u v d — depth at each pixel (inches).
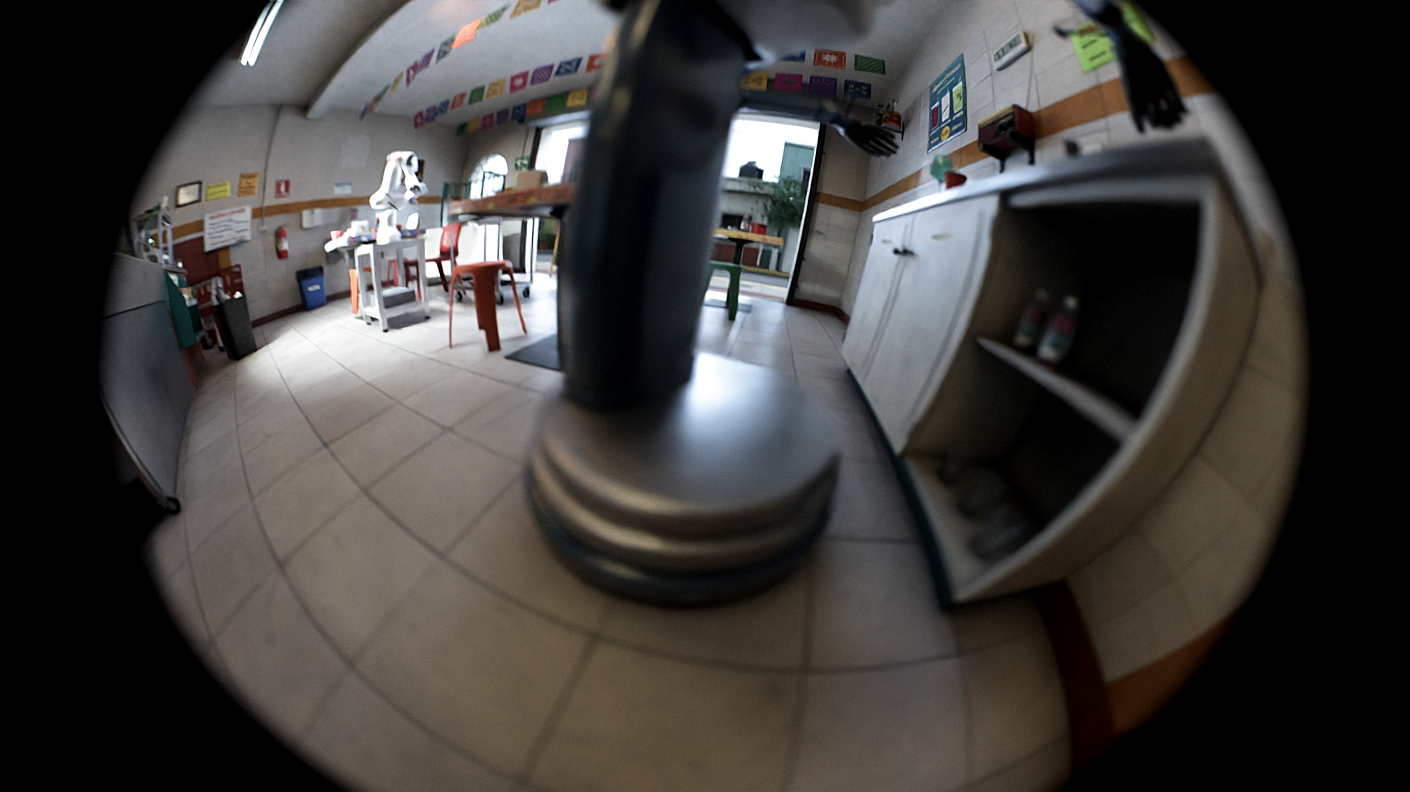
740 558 12.44
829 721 6.04
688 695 8.39
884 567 17.78
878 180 82.57
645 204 13.20
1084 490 11.36
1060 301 15.46
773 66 63.52
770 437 17.45
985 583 9.55
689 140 12.79
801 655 11.15
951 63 21.79
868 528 22.07
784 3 5.43
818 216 110.66
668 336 19.60
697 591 12.53
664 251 15.83
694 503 12.06
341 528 10.37
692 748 4.76
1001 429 22.67
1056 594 8.40
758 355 61.37
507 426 29.37
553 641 10.39
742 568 13.86
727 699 8.21
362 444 19.33
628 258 14.24
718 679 9.59
